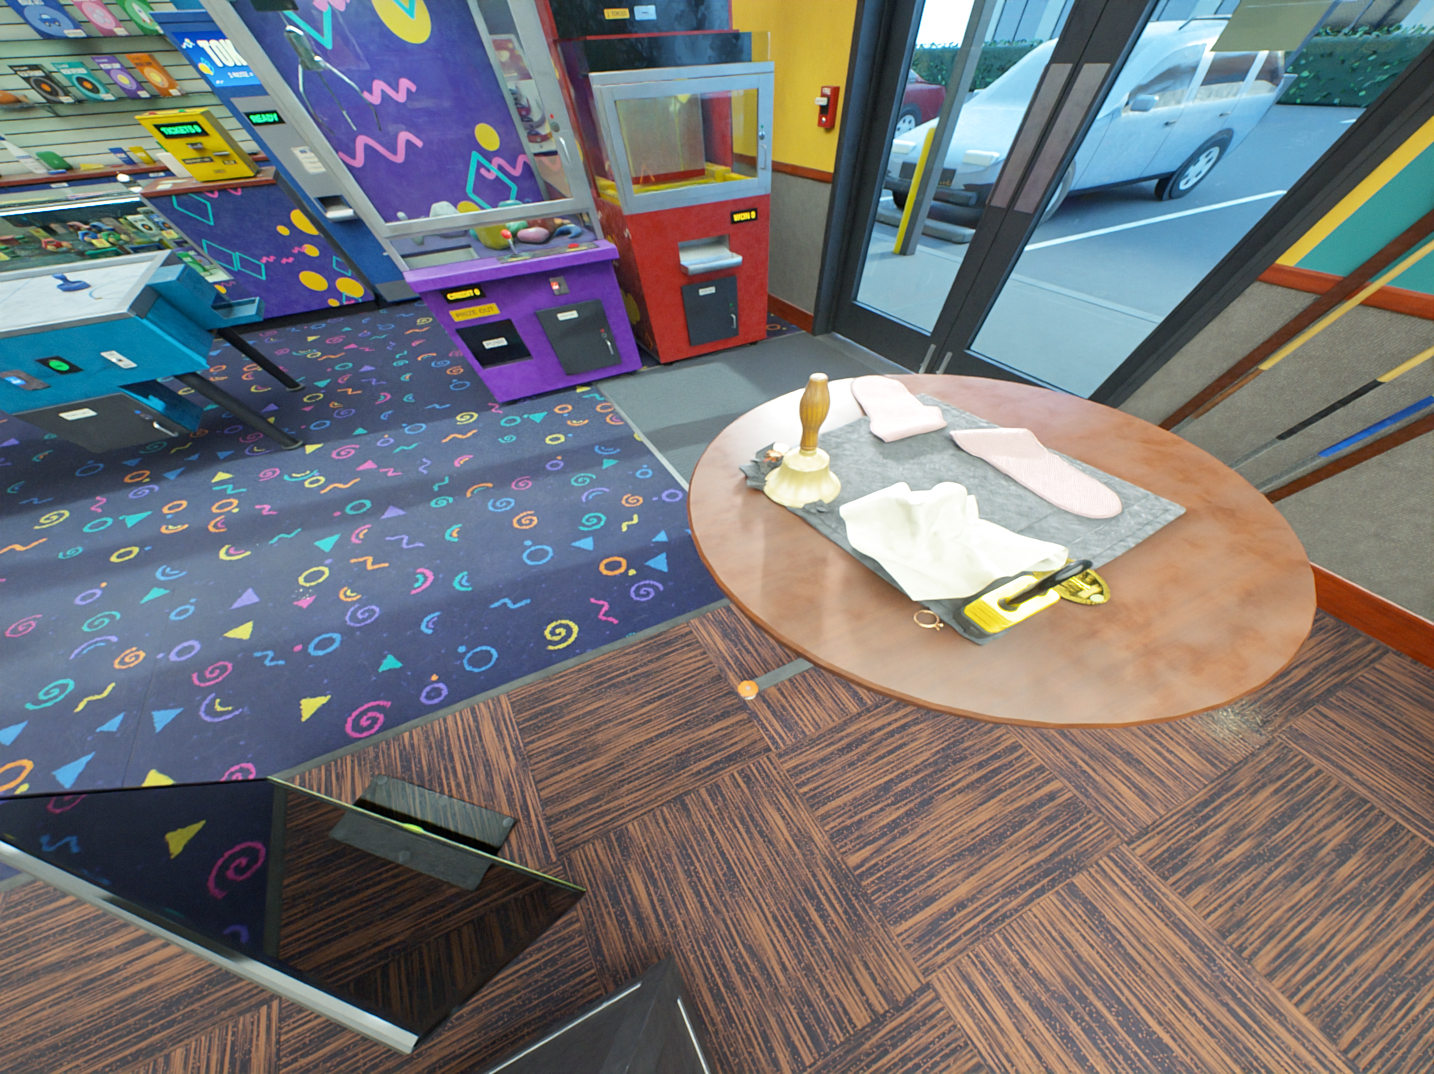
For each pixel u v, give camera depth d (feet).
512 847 3.432
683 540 5.490
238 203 8.471
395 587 5.170
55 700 4.389
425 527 5.814
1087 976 2.851
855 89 5.662
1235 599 1.160
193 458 7.051
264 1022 2.853
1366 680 4.035
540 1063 1.970
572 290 6.484
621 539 5.540
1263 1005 2.739
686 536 5.532
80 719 4.249
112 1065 2.754
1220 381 4.198
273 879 2.291
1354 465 3.772
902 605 1.177
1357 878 3.121
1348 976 2.808
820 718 3.994
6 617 5.094
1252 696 3.979
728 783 3.672
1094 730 3.838
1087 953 2.922
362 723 4.121
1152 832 3.342
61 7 8.824
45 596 5.279
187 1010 2.903
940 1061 2.639
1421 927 2.944
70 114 10.098
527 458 6.721
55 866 1.951
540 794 3.670
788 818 3.491
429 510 6.030
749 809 3.542
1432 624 3.927
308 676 4.458
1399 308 3.194
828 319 8.824
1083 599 1.160
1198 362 4.297
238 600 5.130
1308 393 3.804
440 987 1.840
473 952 2.125
